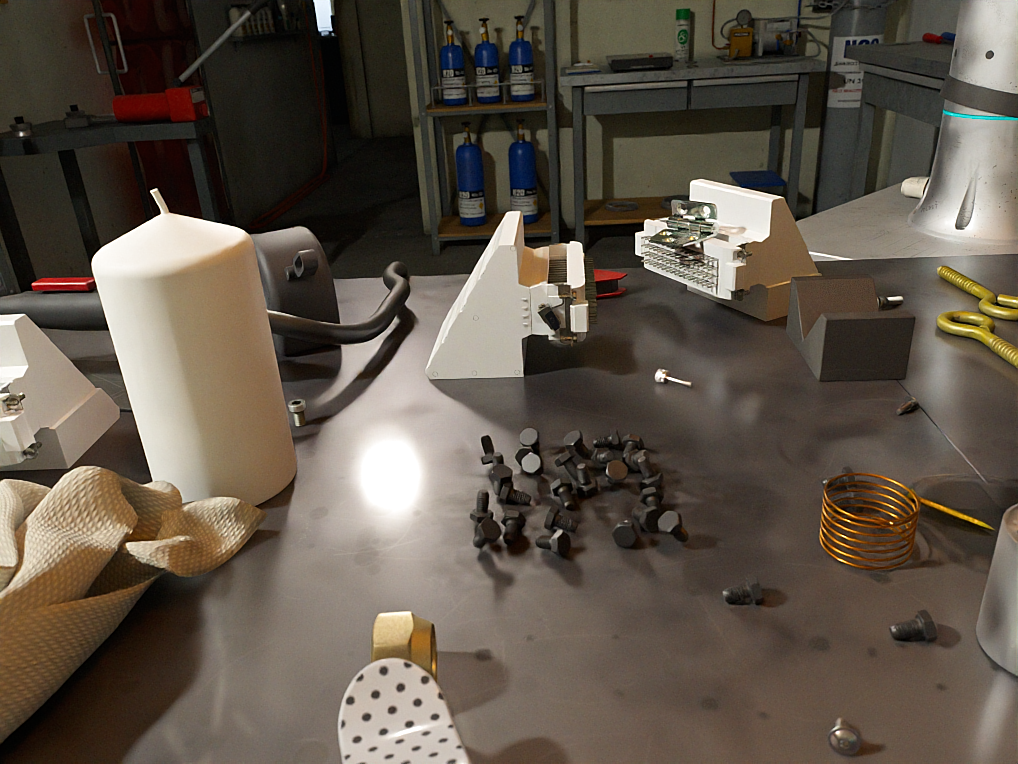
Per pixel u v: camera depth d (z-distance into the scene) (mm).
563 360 533
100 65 3304
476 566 343
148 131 2487
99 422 473
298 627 315
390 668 240
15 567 284
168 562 326
